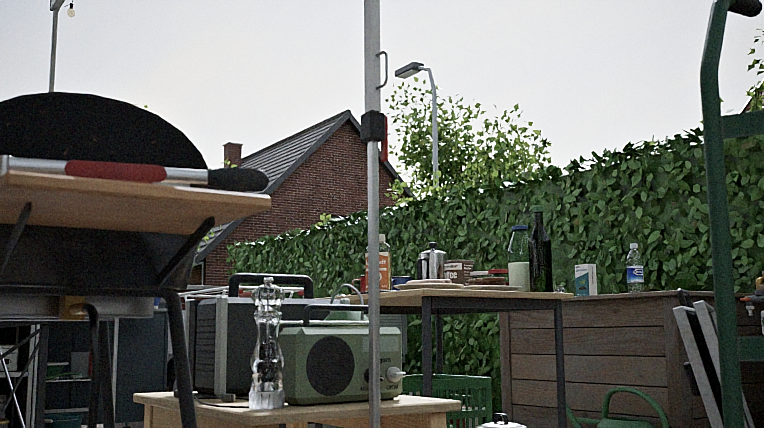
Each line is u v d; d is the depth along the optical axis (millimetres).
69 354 4993
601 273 4821
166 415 1648
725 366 1058
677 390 3320
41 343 2625
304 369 1380
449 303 2191
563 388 2378
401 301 2474
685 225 4310
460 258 5863
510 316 4206
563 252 5092
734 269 4064
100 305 1261
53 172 872
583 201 4923
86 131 1160
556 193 5149
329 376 1407
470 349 5698
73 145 1148
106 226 1120
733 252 4068
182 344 1220
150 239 1197
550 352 3949
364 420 1671
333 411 1333
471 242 5789
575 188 5046
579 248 4982
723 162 1098
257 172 972
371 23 1422
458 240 5886
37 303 1211
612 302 3652
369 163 1396
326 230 7676
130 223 1093
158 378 5275
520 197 5447
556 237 5152
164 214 1017
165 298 1228
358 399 1456
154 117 1219
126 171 904
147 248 1196
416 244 6426
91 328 1054
